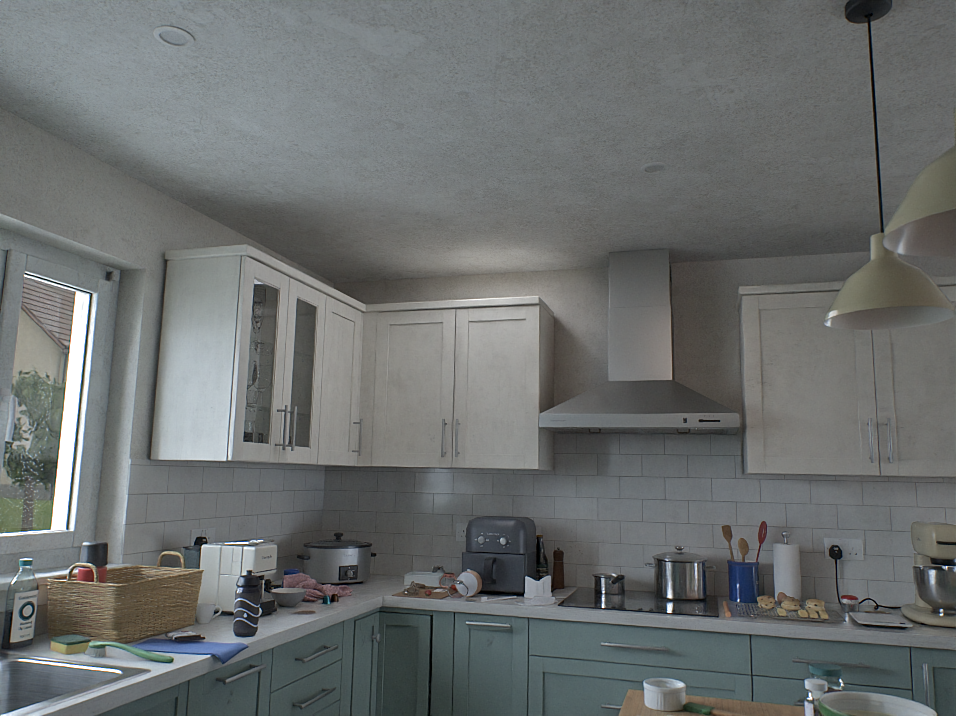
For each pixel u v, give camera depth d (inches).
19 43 72.09
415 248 134.62
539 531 139.18
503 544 124.73
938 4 63.30
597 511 137.07
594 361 141.72
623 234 124.48
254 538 129.73
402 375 137.97
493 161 96.75
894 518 123.20
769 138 88.62
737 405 133.18
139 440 104.49
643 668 109.04
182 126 88.77
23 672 75.69
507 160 96.35
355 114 84.89
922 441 112.11
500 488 142.91
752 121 84.53
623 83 77.01
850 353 116.77
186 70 76.31
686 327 137.77
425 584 132.95
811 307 119.28
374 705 119.19
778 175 99.23
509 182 103.54
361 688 115.66
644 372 128.85
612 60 72.82
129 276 107.19
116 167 101.27
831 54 71.01
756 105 80.92
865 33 67.59
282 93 80.53
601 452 138.47
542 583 123.12
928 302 54.90
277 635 91.74
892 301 55.30
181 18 67.54
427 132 88.96
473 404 133.19
